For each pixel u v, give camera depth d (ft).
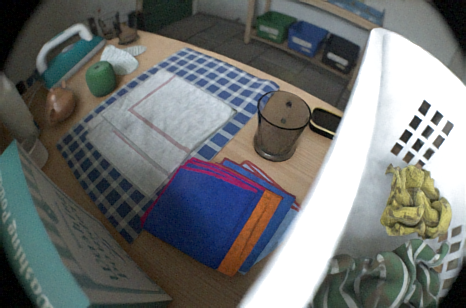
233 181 1.098
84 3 4.502
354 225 1.085
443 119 0.876
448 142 0.913
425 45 4.644
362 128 0.365
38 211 0.333
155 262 0.946
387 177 1.268
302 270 0.233
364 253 0.994
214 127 1.367
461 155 0.857
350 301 0.564
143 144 1.285
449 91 0.764
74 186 1.114
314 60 6.664
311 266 0.235
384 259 0.600
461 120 0.782
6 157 0.384
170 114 1.427
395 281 0.547
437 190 0.894
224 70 1.739
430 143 1.012
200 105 1.483
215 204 1.027
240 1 7.855
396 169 0.968
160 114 1.423
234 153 1.315
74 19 4.583
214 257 0.894
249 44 7.621
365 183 1.236
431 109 0.906
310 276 0.229
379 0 4.724
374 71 0.493
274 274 0.230
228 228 0.961
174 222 0.981
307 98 1.633
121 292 0.429
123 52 1.758
